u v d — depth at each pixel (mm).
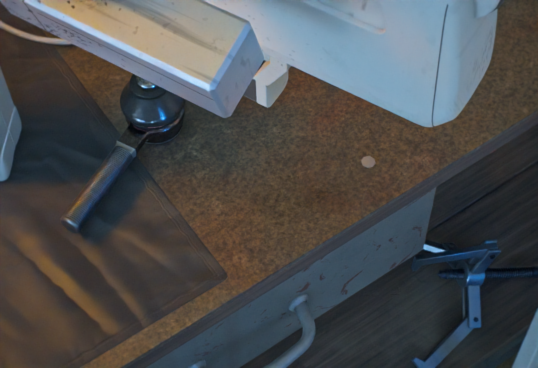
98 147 866
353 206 830
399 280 1627
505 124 871
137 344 769
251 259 806
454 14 323
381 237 951
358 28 350
